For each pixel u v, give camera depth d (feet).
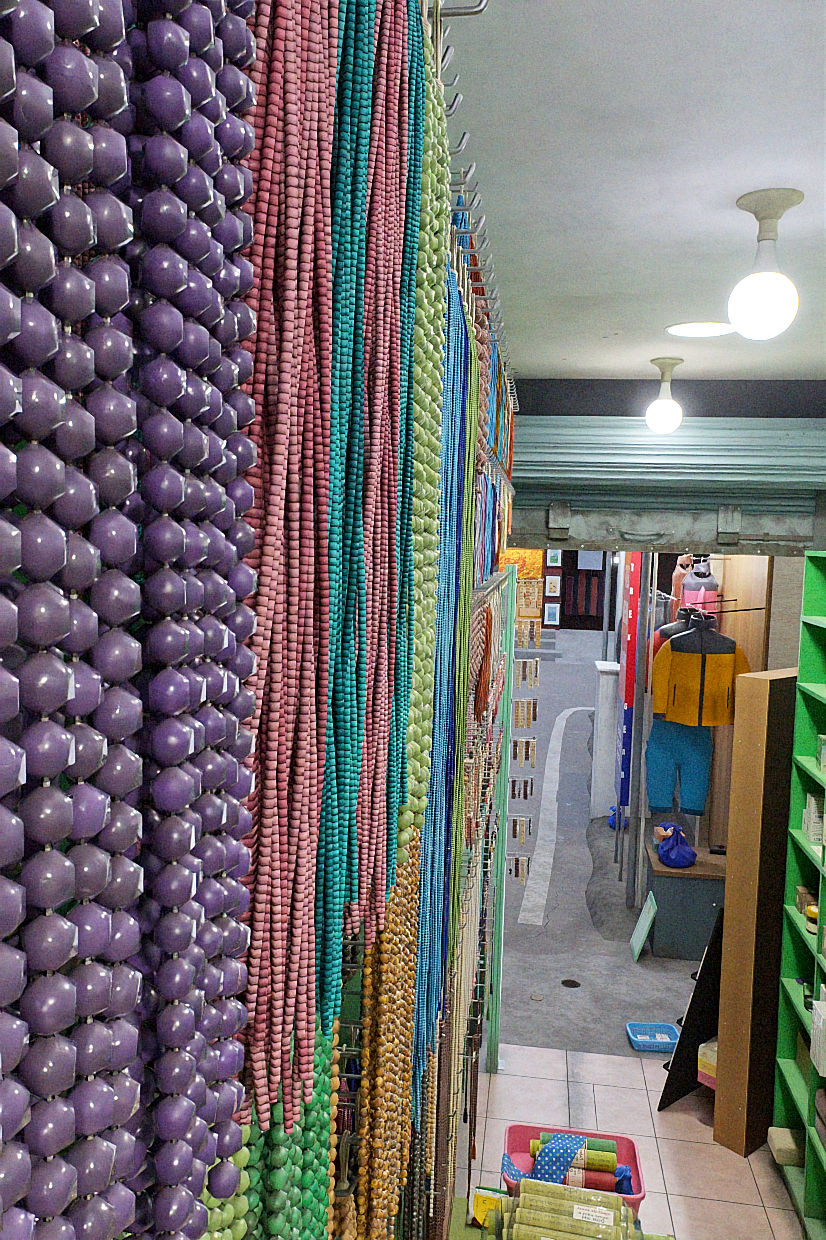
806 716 12.306
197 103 0.508
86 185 1.151
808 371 13.339
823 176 6.370
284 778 0.731
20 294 0.406
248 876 0.707
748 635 19.205
